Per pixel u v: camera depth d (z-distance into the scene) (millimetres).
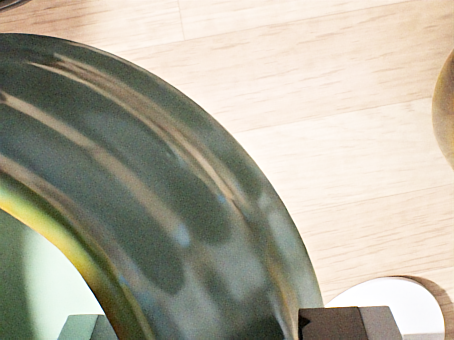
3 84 149
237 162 165
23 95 147
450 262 417
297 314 162
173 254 136
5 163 129
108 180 137
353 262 410
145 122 152
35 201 124
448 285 422
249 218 157
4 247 205
